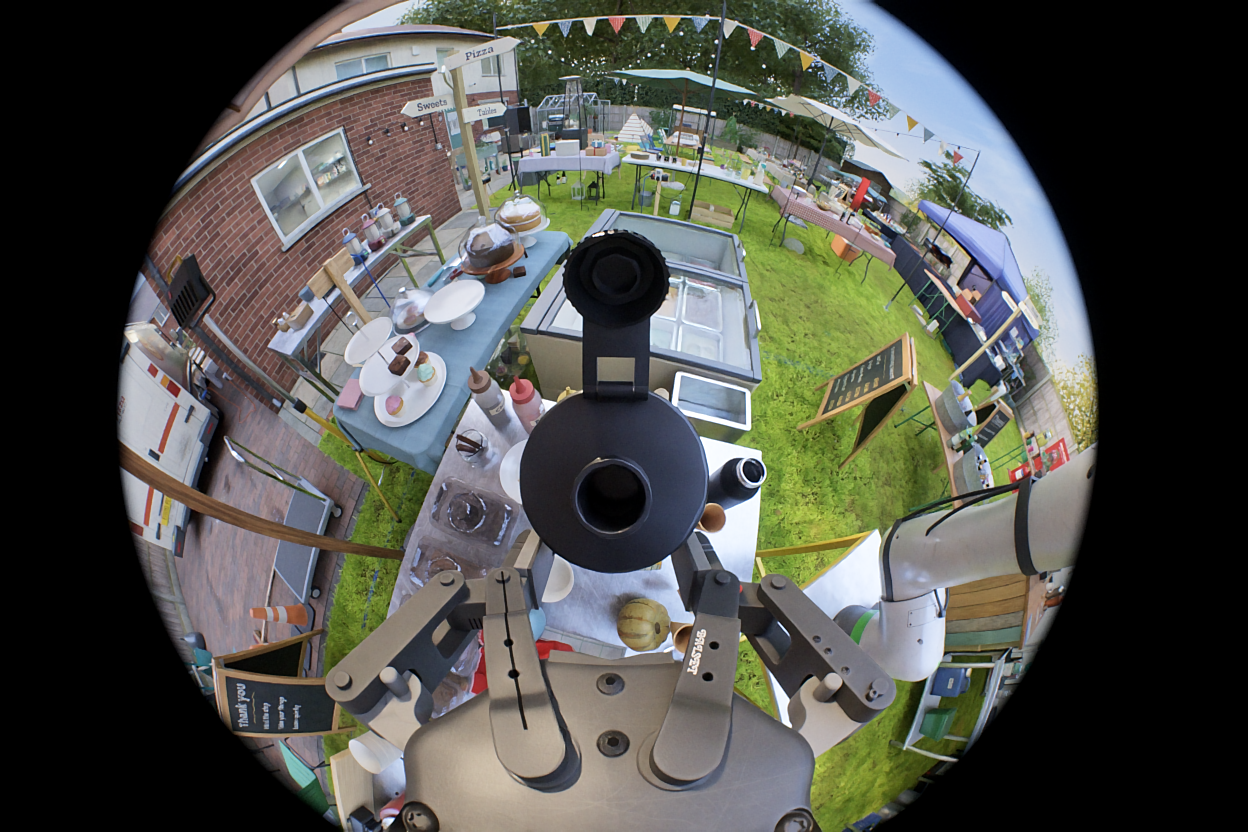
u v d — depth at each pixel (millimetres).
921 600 184
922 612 172
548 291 765
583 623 417
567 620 419
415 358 663
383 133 1408
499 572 77
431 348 865
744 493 376
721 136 8347
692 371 674
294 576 806
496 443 584
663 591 448
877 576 398
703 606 65
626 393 94
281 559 828
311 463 1337
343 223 1646
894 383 866
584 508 79
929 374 1962
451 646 61
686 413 608
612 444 97
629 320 85
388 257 2477
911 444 1489
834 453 1485
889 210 6232
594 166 2556
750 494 377
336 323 2070
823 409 1408
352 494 1274
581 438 98
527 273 1074
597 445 97
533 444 98
